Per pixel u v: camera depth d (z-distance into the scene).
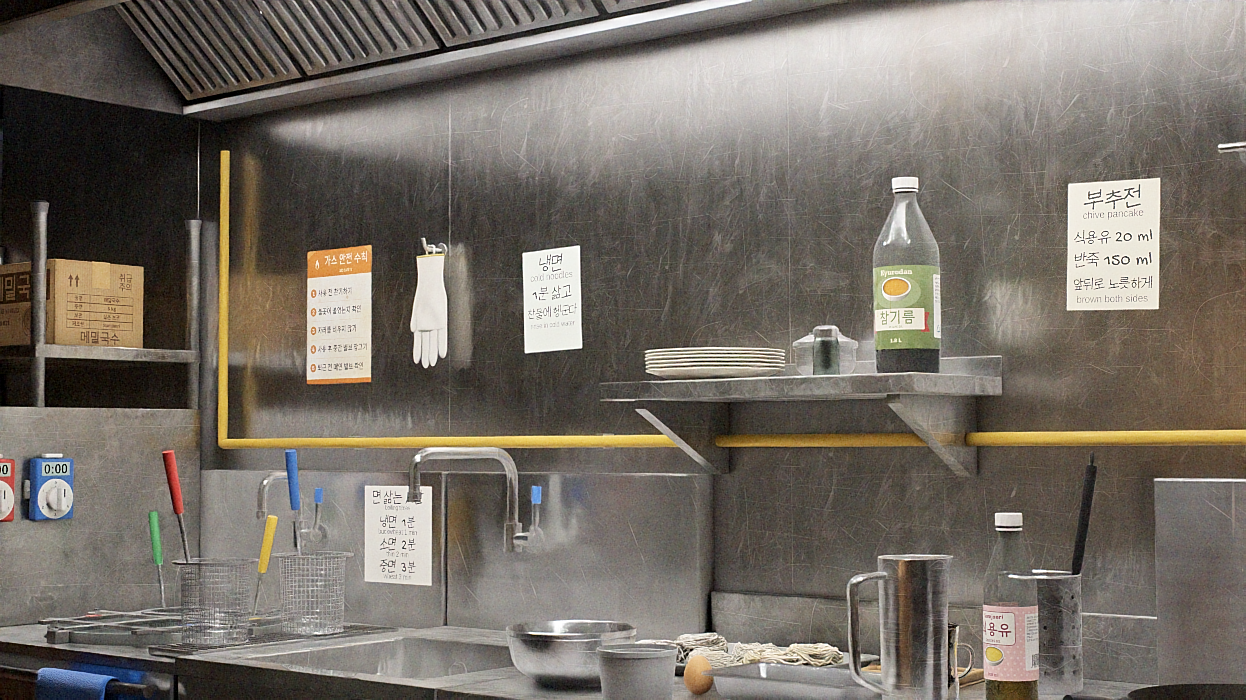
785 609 3.081
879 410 3.005
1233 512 2.561
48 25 3.824
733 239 3.215
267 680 2.904
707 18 3.185
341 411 3.875
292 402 3.981
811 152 3.114
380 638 3.343
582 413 3.430
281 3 3.628
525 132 3.556
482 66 3.580
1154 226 2.706
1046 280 2.818
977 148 2.906
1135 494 2.709
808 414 3.096
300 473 3.863
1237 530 2.557
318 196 3.953
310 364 3.946
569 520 3.374
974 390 2.780
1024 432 2.791
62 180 4.602
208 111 4.048
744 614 3.136
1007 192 2.868
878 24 3.037
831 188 3.084
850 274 3.053
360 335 3.844
